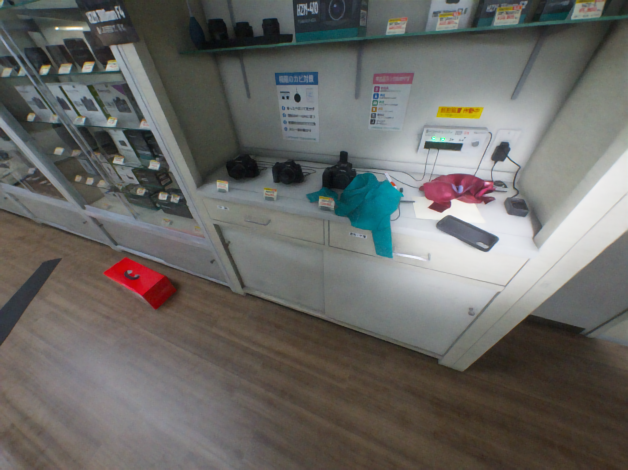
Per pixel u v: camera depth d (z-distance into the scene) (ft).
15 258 7.044
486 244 2.184
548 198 2.331
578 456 3.101
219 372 4.195
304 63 3.088
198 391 3.984
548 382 3.756
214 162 3.876
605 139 1.818
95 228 6.397
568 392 3.639
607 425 3.317
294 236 3.323
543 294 2.388
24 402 4.028
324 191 2.921
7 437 3.664
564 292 3.885
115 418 3.764
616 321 3.828
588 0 1.627
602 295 3.669
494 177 3.063
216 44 2.809
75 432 3.656
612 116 1.799
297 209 2.885
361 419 3.549
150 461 3.339
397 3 2.408
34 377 4.338
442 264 2.635
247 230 3.674
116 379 4.217
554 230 1.963
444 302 3.066
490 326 2.981
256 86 3.534
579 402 3.536
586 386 3.683
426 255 2.640
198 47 3.021
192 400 3.887
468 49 2.426
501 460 3.119
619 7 1.936
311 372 4.096
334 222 2.853
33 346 4.814
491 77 2.495
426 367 4.039
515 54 2.324
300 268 3.944
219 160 3.975
